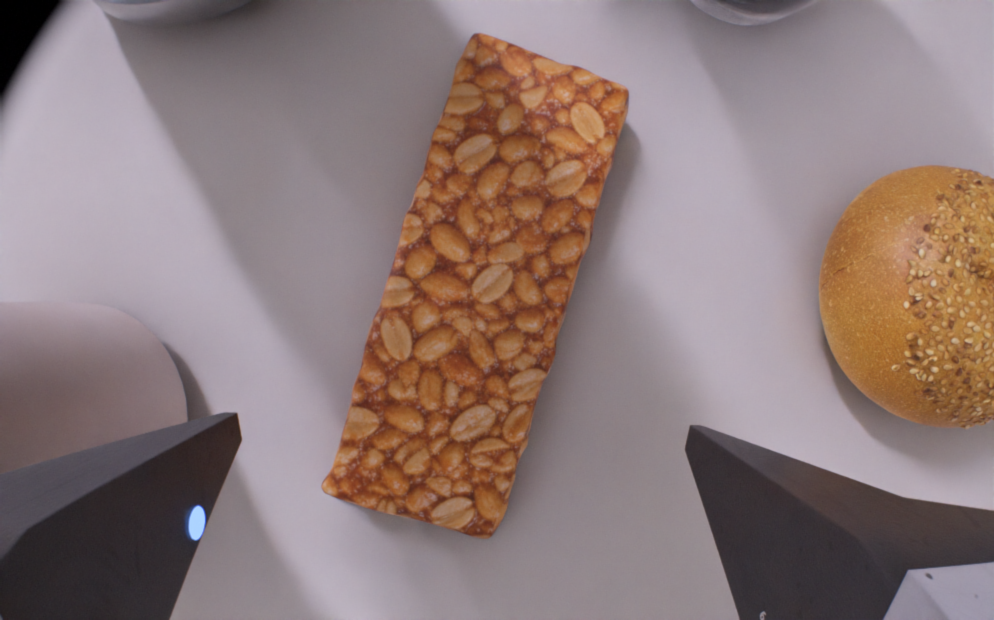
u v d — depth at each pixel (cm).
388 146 14.2
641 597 15.5
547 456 15.0
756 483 8.5
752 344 15.6
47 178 13.1
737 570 9.0
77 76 13.0
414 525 14.7
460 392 13.2
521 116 13.1
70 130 13.1
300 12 13.7
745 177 15.3
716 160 15.2
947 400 13.6
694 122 15.1
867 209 13.9
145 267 13.6
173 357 13.7
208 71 13.5
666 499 15.5
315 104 13.9
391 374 13.0
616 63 14.8
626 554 15.4
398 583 14.7
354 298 14.2
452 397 13.2
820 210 15.6
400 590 14.7
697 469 10.9
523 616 15.1
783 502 7.7
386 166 14.2
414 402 13.1
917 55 15.8
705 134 15.1
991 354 12.7
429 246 13.0
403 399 13.1
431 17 14.1
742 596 8.8
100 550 6.0
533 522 15.0
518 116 13.1
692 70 15.0
